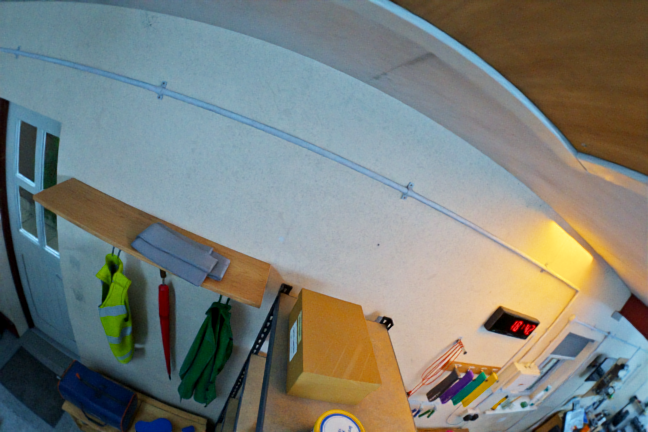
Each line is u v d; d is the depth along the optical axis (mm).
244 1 359
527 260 971
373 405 632
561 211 776
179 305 1029
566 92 161
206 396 1029
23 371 1092
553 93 180
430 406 1405
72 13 548
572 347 1443
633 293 1116
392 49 349
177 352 1156
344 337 682
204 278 716
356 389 578
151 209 861
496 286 1018
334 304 799
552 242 940
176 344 1131
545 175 507
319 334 657
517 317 1049
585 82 127
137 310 1051
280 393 573
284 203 861
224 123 759
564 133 236
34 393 1032
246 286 782
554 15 93
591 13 67
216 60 683
